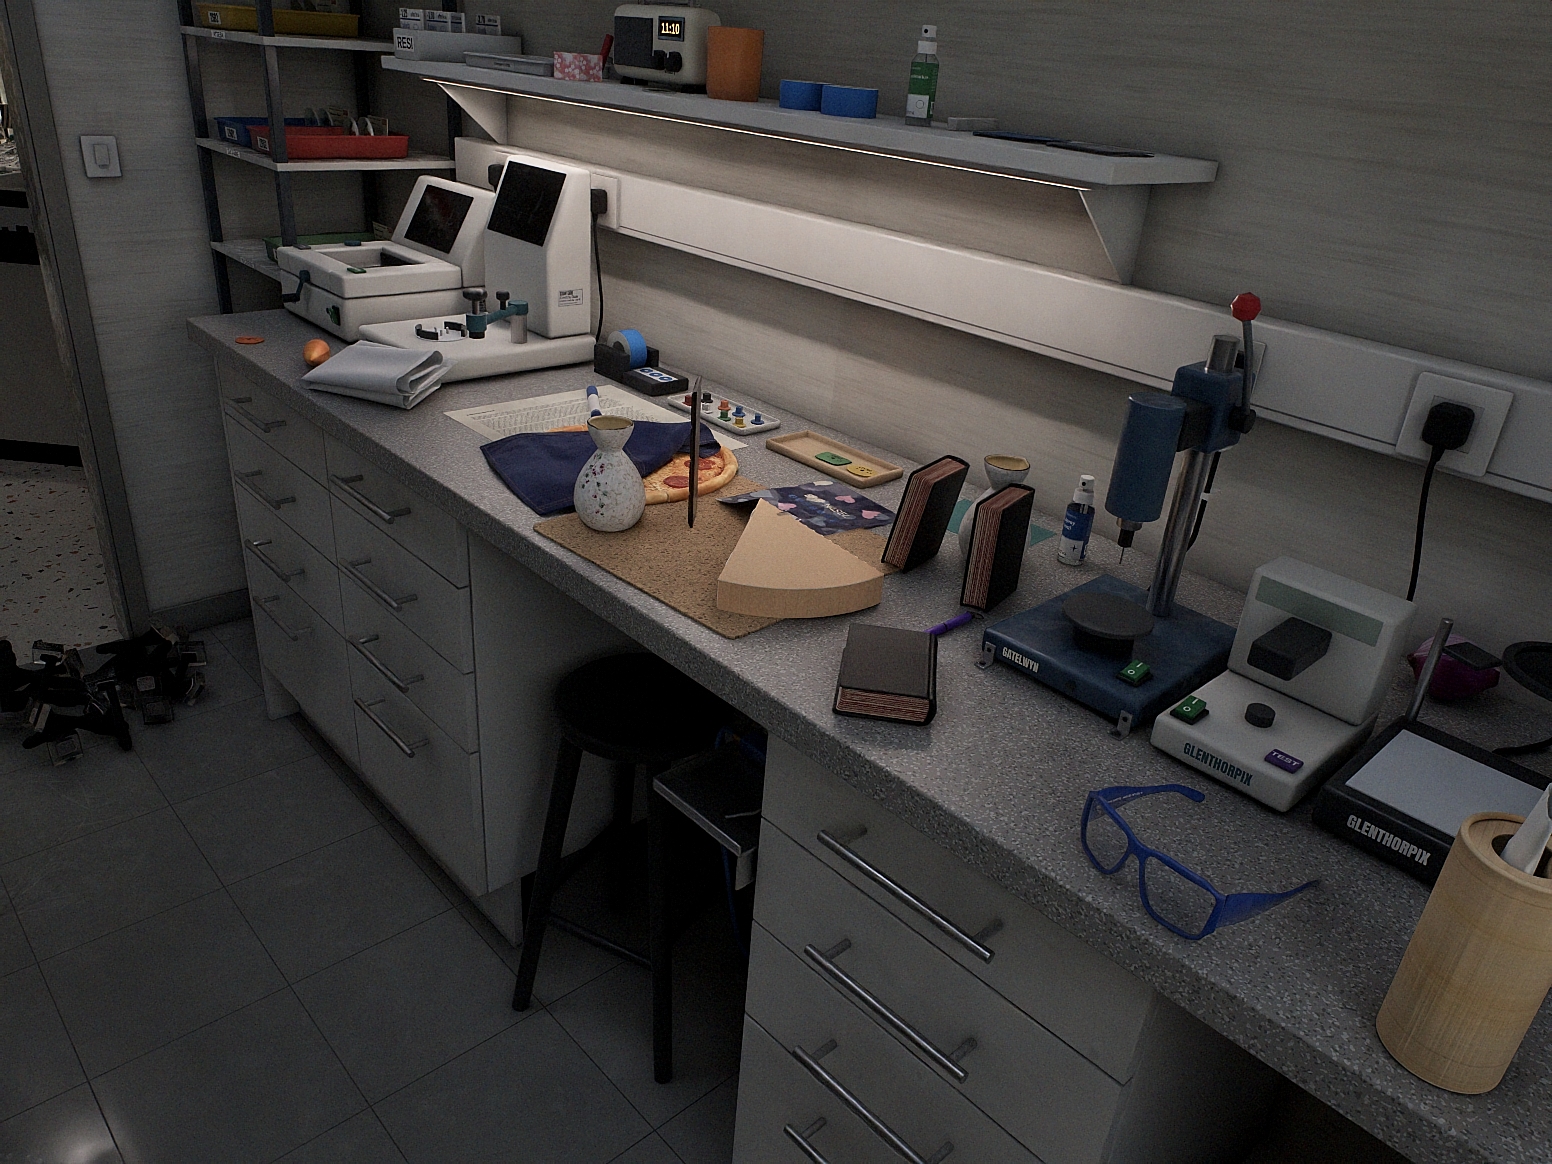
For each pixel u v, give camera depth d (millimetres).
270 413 1966
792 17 1610
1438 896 665
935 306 1492
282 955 1873
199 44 2339
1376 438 1124
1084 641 1090
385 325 1929
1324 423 1159
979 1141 1039
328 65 2531
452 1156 1567
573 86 1673
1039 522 1473
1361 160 1113
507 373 1897
